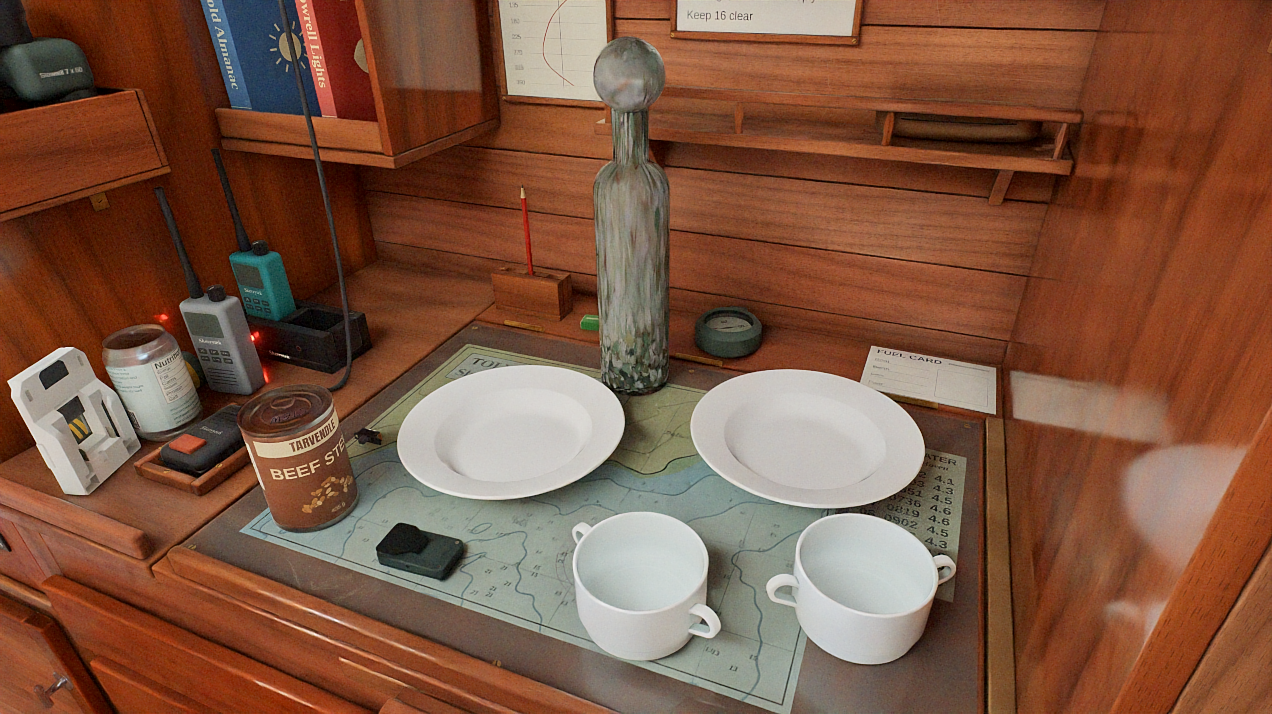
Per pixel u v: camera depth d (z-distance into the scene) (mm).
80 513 645
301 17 815
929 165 826
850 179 867
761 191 917
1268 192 281
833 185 878
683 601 511
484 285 1130
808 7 790
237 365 837
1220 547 277
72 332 800
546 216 1061
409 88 830
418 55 834
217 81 903
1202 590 289
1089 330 510
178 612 718
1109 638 355
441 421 754
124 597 756
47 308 772
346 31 855
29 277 751
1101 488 414
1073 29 715
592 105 939
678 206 971
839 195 881
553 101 957
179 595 696
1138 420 375
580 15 892
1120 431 400
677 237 994
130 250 842
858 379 877
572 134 981
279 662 681
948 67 772
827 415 782
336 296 1102
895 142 755
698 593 523
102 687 944
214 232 937
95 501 702
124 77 801
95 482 722
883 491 638
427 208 1140
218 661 692
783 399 794
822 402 787
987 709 507
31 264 750
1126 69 555
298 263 1074
